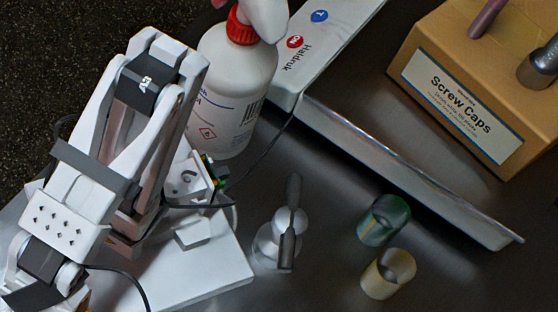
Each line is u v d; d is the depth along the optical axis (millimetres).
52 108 1795
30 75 1829
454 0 640
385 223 712
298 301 684
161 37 460
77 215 460
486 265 696
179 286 671
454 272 694
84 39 1867
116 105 501
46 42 1864
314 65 716
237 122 671
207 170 639
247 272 676
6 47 1858
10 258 493
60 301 491
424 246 703
